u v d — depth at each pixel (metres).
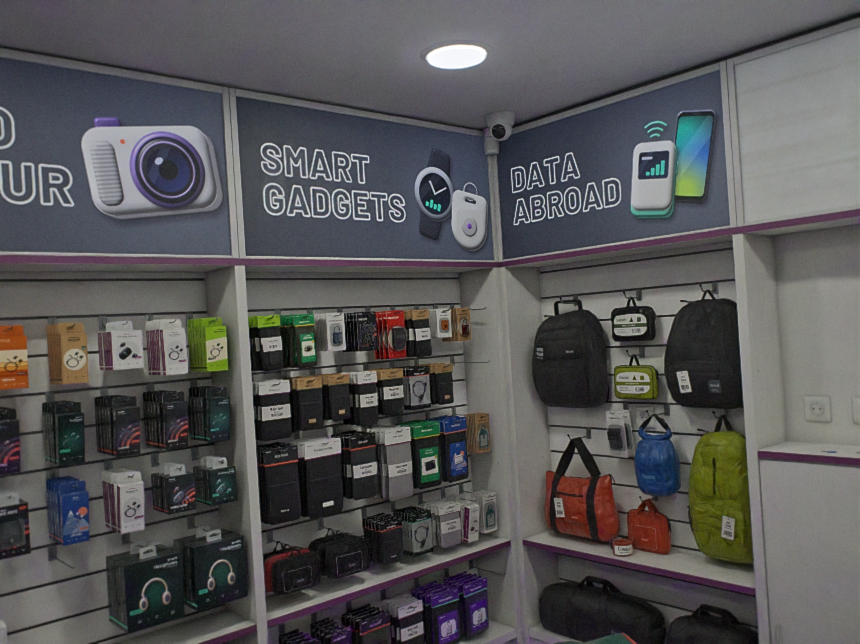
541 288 3.536
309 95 2.781
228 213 2.584
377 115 3.010
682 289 3.011
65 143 2.254
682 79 2.728
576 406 3.284
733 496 2.762
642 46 2.496
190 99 2.514
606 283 3.272
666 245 2.857
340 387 2.891
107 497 2.415
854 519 2.376
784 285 2.718
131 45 2.221
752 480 2.603
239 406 2.602
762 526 2.589
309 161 2.804
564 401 3.313
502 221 3.404
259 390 2.679
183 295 2.692
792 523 2.517
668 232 2.804
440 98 2.917
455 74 2.653
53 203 2.225
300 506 2.761
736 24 2.356
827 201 2.393
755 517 2.600
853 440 2.571
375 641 2.944
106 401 2.409
